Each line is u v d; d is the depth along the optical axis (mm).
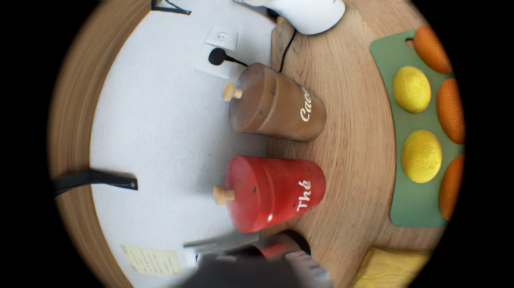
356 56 128
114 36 69
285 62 280
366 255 72
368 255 70
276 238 171
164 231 170
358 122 137
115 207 116
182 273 162
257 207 101
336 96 168
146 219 153
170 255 161
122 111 141
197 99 228
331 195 159
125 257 90
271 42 349
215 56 213
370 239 85
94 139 101
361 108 133
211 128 243
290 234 181
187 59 211
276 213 112
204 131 235
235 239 255
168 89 194
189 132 219
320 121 173
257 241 167
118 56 114
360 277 56
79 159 59
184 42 202
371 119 120
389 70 82
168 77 192
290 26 265
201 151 231
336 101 169
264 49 329
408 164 59
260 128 143
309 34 210
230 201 140
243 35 289
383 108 103
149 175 171
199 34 220
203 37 226
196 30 214
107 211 101
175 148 203
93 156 98
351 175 138
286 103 132
